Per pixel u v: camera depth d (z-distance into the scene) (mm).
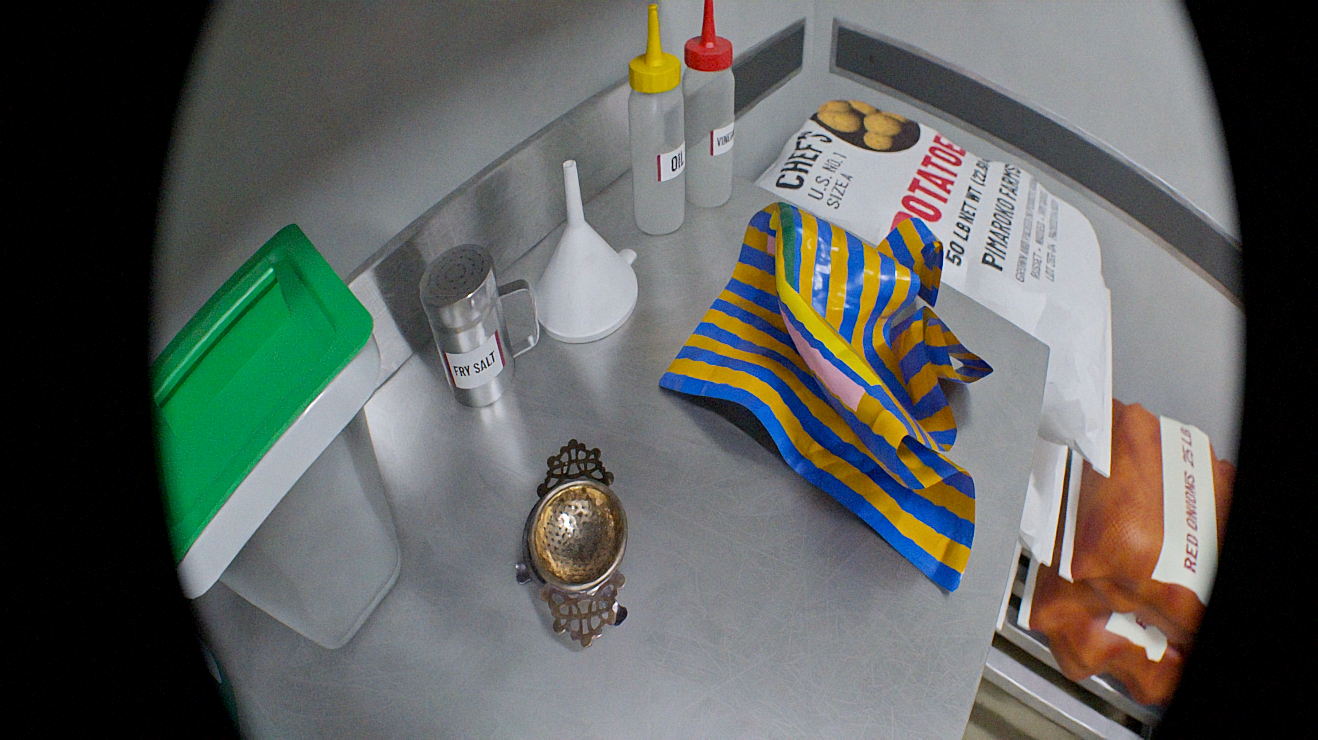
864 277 484
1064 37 769
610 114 663
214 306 274
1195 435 738
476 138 530
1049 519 776
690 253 615
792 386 471
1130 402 943
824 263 495
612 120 670
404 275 482
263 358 253
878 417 347
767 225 542
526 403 482
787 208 514
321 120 372
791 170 835
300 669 306
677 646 349
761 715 318
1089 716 753
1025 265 673
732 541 399
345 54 371
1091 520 731
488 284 436
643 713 320
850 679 330
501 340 469
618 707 322
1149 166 739
